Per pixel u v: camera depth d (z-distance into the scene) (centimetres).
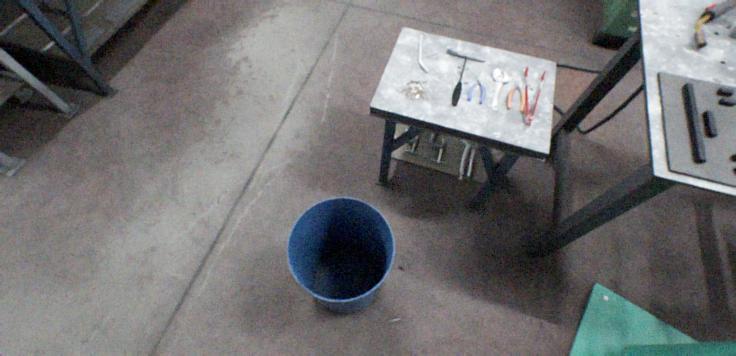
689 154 80.7
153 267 151.0
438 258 155.0
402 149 159.3
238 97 199.1
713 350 102.2
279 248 156.1
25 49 183.8
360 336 139.0
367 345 137.4
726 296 149.2
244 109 194.9
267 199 167.9
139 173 173.8
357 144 184.4
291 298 145.7
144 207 164.8
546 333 140.6
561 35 229.9
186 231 159.3
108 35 191.2
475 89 121.6
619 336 139.4
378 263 142.9
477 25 233.6
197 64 211.6
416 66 126.7
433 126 115.6
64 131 185.5
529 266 153.9
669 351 116.0
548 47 224.0
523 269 153.2
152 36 223.1
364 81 206.7
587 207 116.5
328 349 136.5
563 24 235.4
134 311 142.2
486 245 158.3
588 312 143.6
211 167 176.1
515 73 125.8
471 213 166.0
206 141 183.9
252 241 157.5
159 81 204.2
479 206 161.8
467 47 132.2
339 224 131.9
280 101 198.1
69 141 182.5
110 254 153.6
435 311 144.0
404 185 172.8
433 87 121.8
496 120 115.0
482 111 116.8
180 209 164.6
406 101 118.4
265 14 235.7
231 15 234.6
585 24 235.7
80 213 162.8
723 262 156.4
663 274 153.2
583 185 174.5
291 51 218.4
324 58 215.7
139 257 153.1
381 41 224.2
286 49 219.2
